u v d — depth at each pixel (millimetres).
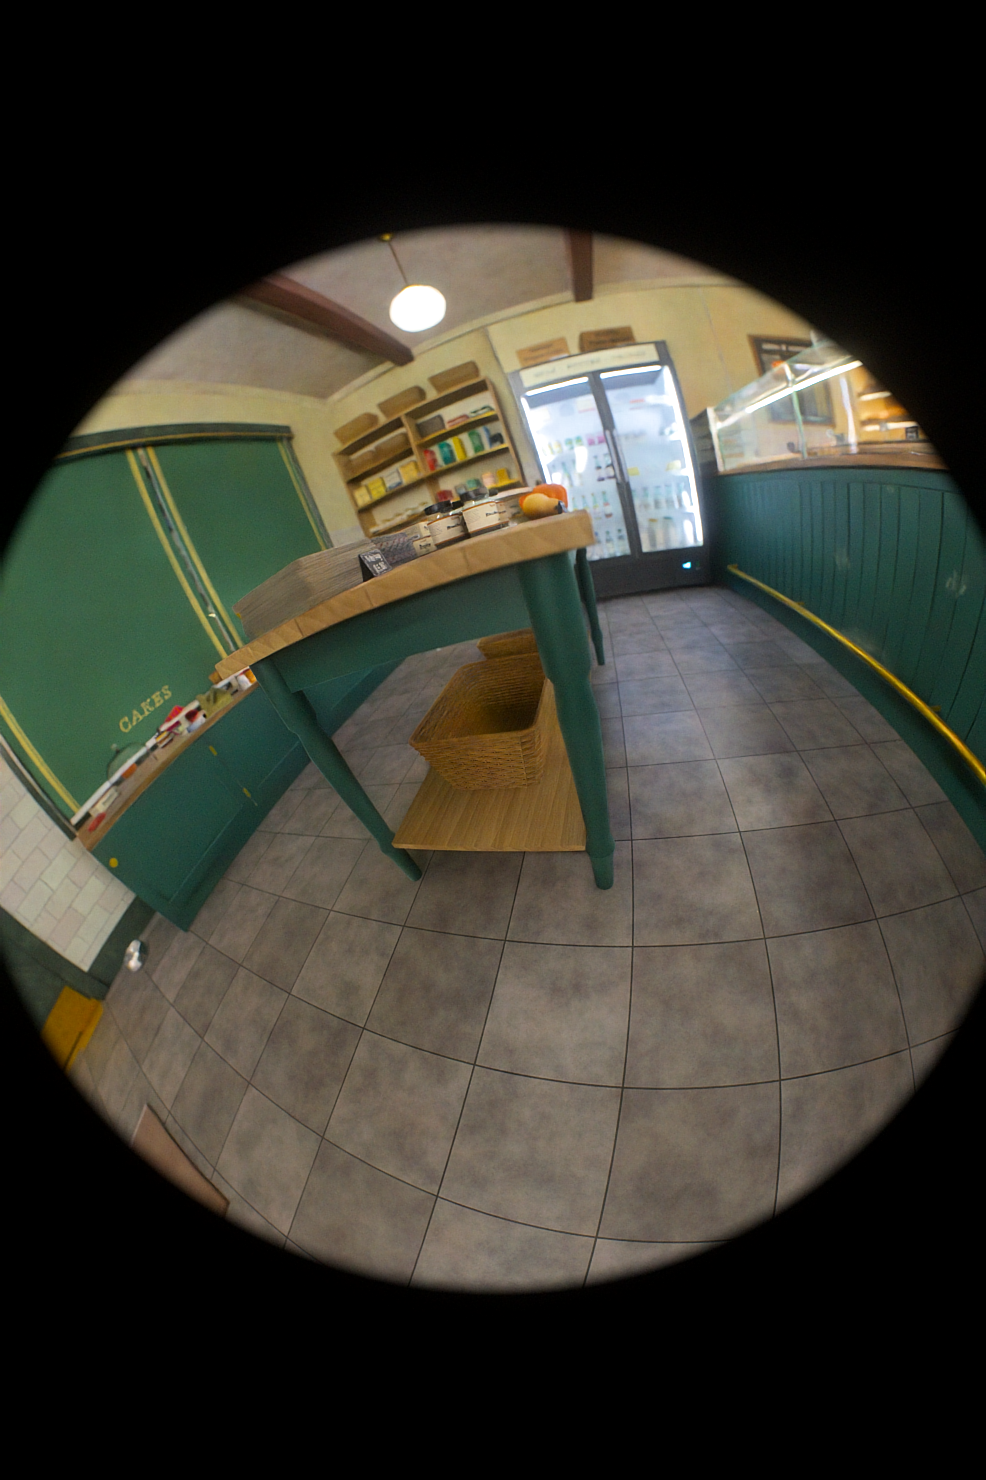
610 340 1349
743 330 1115
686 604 2119
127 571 1071
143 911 1131
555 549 315
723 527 2002
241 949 921
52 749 785
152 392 776
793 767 849
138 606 1172
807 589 1186
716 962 563
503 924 804
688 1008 515
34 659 672
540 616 404
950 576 371
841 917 496
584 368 1472
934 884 402
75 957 721
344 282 768
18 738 621
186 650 1485
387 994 719
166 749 1231
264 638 466
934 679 531
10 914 475
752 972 514
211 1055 603
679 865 772
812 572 1100
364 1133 445
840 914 502
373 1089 528
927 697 573
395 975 758
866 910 473
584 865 868
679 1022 501
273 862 1255
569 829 742
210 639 1632
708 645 1575
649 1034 504
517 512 2656
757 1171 223
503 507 663
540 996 636
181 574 1391
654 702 1330
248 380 1317
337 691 2107
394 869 1052
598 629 1600
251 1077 554
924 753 607
